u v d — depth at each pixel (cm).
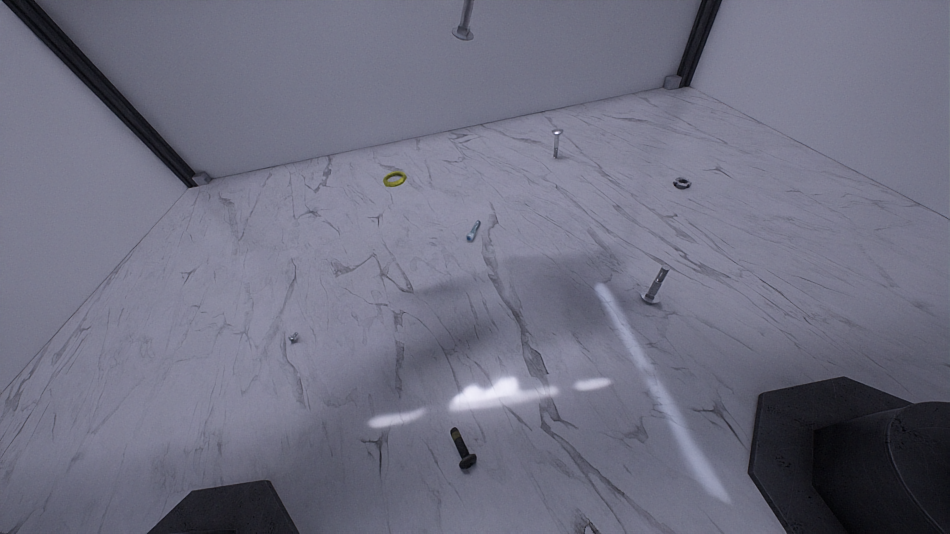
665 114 73.3
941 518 18.7
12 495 35.9
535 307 42.5
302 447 34.7
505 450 31.5
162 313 52.9
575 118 78.8
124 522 32.3
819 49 52.7
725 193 52.1
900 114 44.8
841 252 41.2
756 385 32.1
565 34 71.7
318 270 54.4
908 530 19.9
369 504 30.2
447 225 57.4
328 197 70.7
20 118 54.2
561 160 66.5
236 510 30.7
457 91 78.0
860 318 35.1
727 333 36.2
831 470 24.6
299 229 63.8
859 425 24.2
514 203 58.9
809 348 33.7
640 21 71.6
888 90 45.5
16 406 44.4
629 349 36.6
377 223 61.1
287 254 58.8
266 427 36.9
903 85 43.9
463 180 67.0
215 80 69.8
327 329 45.3
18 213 51.7
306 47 67.4
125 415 40.8
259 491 31.6
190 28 62.7
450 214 59.6
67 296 55.9
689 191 53.8
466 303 44.7
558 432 31.9
